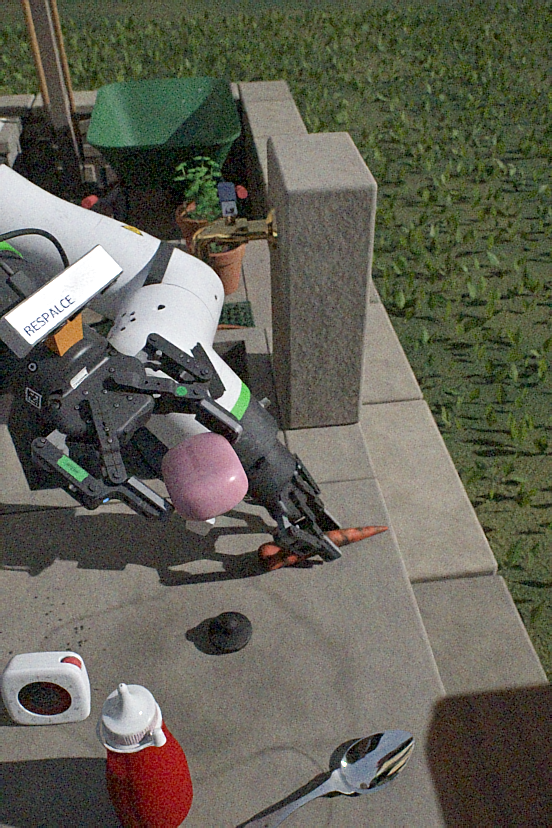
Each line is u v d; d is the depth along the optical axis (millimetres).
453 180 3908
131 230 789
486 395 2487
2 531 912
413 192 3781
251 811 652
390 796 659
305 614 809
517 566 1929
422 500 1484
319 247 867
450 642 1233
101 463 519
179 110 3385
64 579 853
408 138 4413
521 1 7359
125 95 3377
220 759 688
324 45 6169
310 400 1014
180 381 579
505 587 1319
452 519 1443
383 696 733
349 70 5572
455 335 2771
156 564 867
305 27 6686
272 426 767
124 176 2926
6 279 514
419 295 3002
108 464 504
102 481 502
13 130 3369
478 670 1192
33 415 1225
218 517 923
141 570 861
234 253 2025
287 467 786
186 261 799
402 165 4085
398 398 1751
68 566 868
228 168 3839
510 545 1984
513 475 2189
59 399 521
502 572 1915
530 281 3027
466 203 3681
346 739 700
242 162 3834
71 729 713
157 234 3450
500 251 3281
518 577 1902
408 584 839
